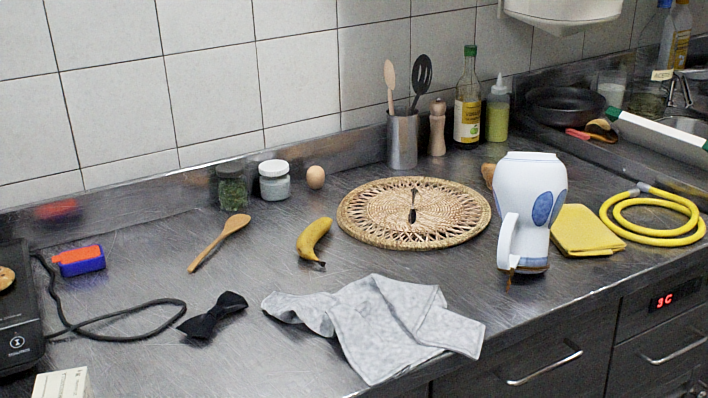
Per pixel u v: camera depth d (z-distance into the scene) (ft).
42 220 4.500
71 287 4.159
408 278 4.151
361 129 5.507
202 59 4.702
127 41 4.409
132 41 4.425
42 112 4.313
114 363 3.522
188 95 4.749
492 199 5.056
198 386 3.353
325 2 5.003
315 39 5.076
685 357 4.937
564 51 6.412
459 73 5.881
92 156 4.574
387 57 5.452
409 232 4.569
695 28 7.258
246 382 3.369
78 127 4.458
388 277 4.167
